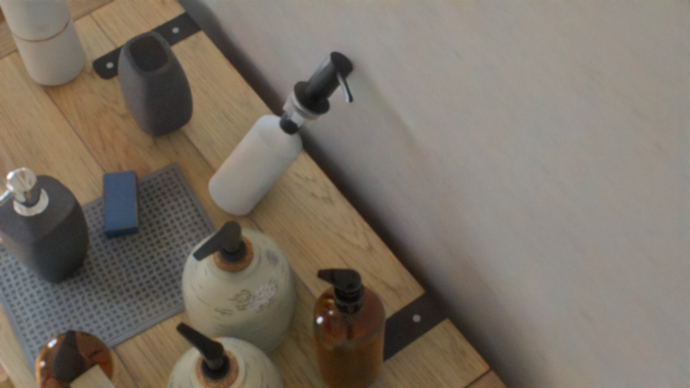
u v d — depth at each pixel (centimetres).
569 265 94.4
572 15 74.1
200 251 100.2
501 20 82.3
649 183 77.1
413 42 97.0
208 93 134.5
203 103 133.7
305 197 126.5
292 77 130.1
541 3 76.6
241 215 125.1
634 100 73.3
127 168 128.5
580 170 84.2
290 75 130.3
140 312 118.1
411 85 102.3
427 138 105.7
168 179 127.3
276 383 103.0
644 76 70.9
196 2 147.3
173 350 116.1
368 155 122.1
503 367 121.3
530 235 97.8
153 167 128.6
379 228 132.4
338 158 131.6
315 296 119.7
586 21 73.1
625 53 71.4
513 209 97.9
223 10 139.1
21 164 128.8
